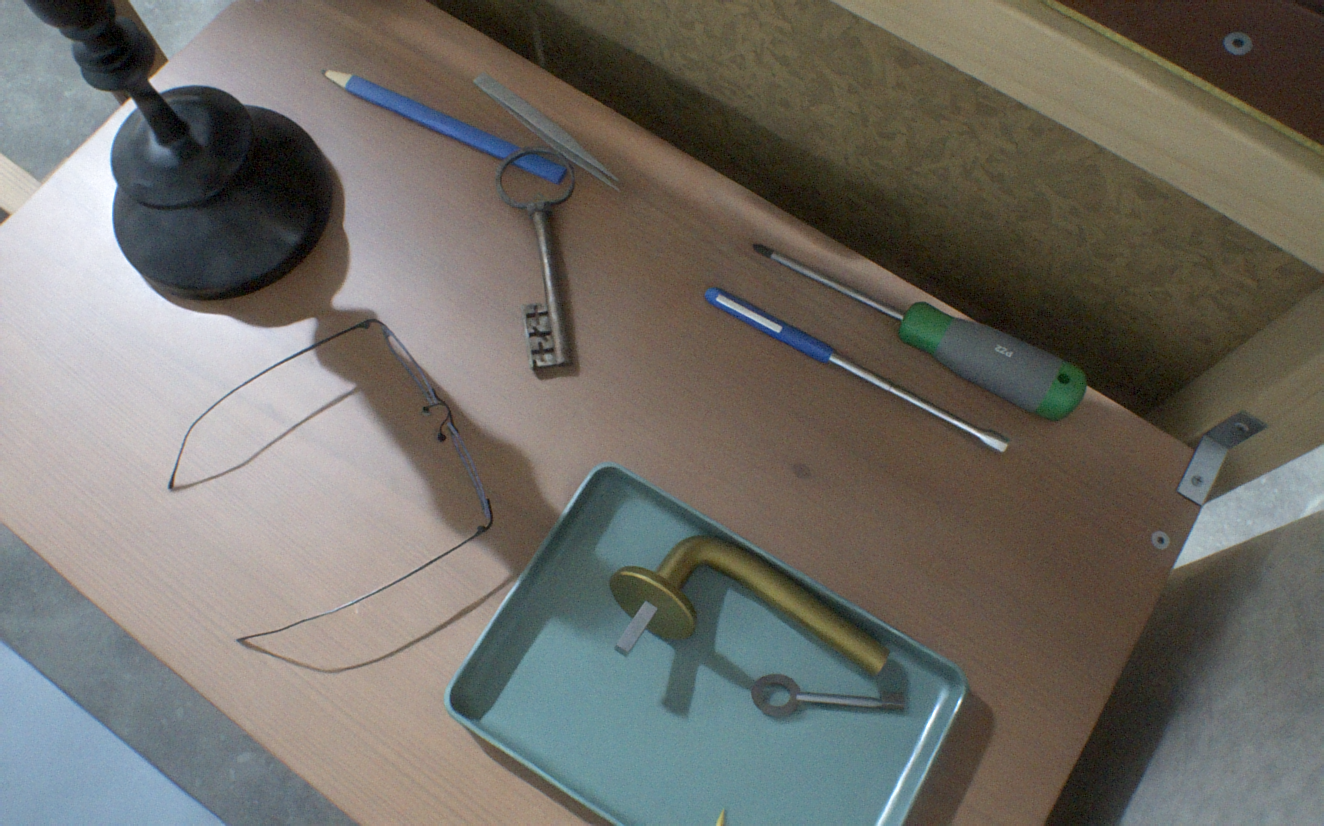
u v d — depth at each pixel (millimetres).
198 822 1031
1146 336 611
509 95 601
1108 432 536
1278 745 409
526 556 507
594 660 486
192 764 1265
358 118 602
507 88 604
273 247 548
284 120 580
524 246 572
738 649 489
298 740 473
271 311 555
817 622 478
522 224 578
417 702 480
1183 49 357
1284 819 374
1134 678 605
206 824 1031
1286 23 324
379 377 541
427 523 512
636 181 589
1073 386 511
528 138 599
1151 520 519
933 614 500
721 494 520
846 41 557
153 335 548
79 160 590
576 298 561
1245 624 507
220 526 510
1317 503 1415
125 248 549
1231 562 571
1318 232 381
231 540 508
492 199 583
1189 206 504
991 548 512
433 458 525
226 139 515
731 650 489
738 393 541
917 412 539
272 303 557
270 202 547
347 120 602
